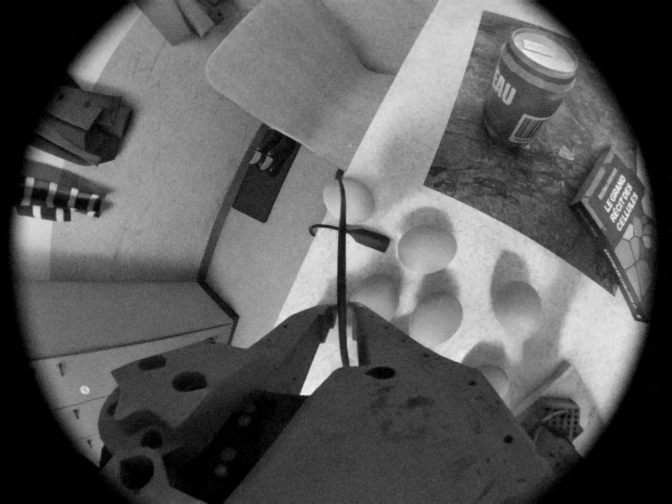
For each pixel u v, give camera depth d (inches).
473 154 7.19
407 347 2.01
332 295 9.18
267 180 48.34
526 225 6.24
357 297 6.96
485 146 6.97
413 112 8.29
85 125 13.86
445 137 7.67
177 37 18.20
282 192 46.44
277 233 46.02
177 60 22.39
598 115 4.16
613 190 3.71
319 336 3.18
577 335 4.83
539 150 5.92
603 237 4.09
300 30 13.59
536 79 2.95
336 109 21.80
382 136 8.81
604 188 3.94
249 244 49.02
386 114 8.79
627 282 3.40
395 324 8.08
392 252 8.36
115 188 25.16
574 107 4.81
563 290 5.39
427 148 8.01
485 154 6.98
